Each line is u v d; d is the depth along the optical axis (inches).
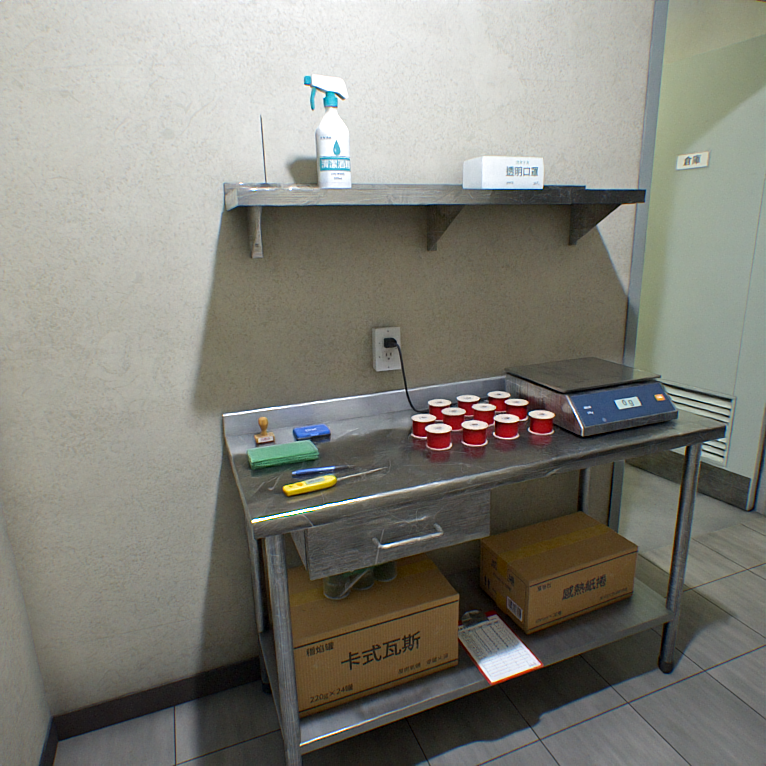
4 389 48.68
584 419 53.12
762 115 88.76
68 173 46.70
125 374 52.07
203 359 54.40
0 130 44.33
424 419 54.27
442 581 55.11
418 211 59.06
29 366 48.98
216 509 58.52
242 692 63.56
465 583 68.30
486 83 58.52
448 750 55.75
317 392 59.64
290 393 58.54
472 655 56.47
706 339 102.31
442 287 62.24
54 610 54.76
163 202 49.86
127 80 46.70
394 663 52.22
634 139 67.17
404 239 59.22
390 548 42.86
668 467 113.26
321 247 56.12
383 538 44.25
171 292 51.88
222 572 60.47
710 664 65.78
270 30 49.80
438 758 54.93
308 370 58.68
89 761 55.61
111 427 52.72
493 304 65.25
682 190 102.18
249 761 55.15
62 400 50.60
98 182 47.65
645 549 89.66
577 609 61.75
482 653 56.70
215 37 48.34
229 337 54.83
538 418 53.83
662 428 55.13
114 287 50.01
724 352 99.72
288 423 58.33
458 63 56.90
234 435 56.42
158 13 46.40
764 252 91.46
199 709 61.42
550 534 66.38
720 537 92.53
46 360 49.36
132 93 47.05
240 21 48.76
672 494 107.85
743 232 93.89
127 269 50.06
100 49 45.51
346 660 50.05
